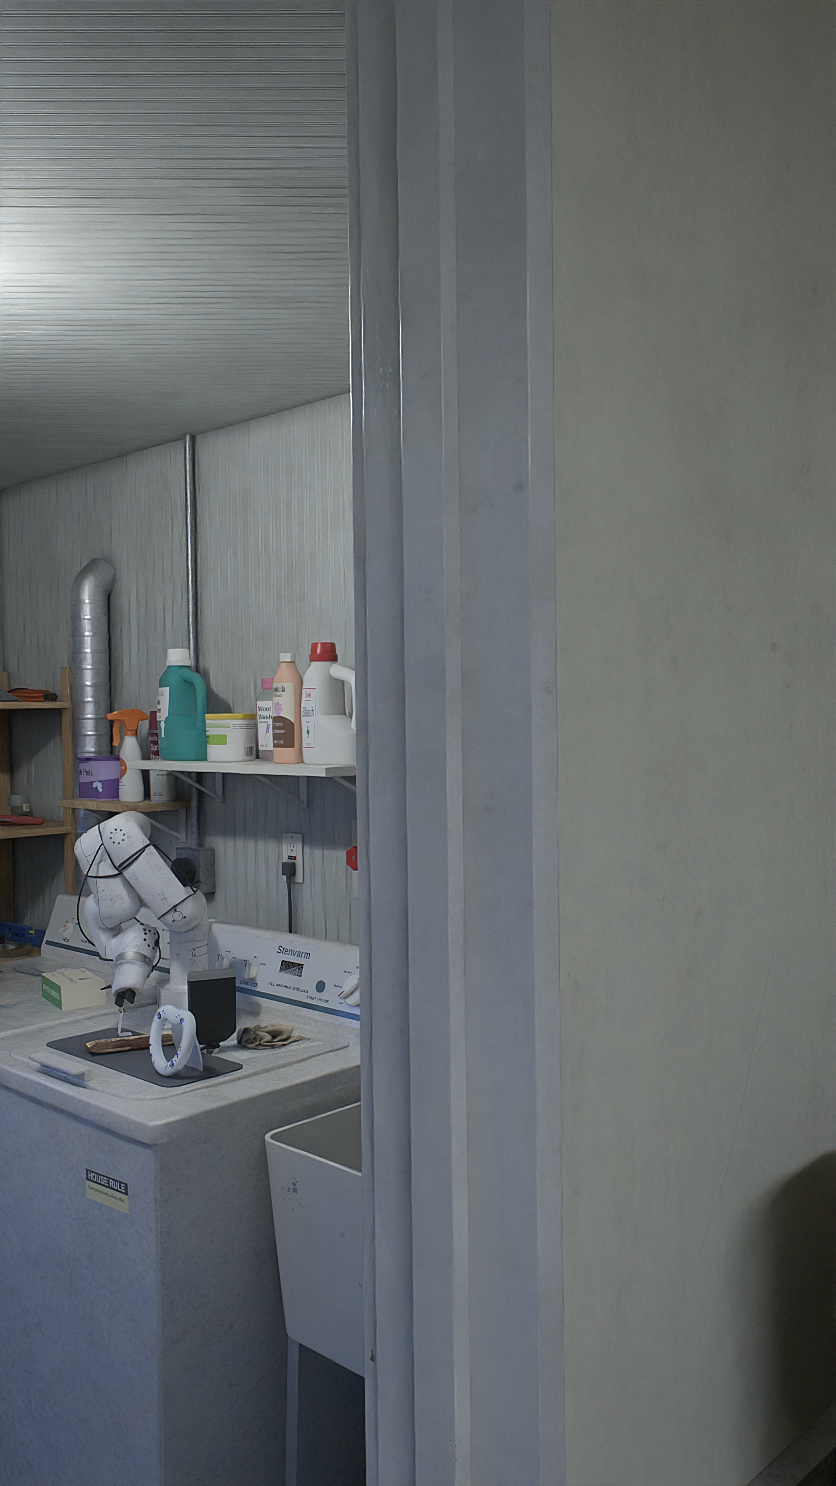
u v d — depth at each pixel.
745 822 0.749
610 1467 0.650
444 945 0.627
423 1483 0.648
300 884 2.858
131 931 2.560
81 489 3.476
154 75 1.356
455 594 0.626
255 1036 2.371
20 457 3.330
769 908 0.772
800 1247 0.805
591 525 0.632
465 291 0.621
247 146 1.527
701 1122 0.715
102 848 2.543
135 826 2.463
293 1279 2.029
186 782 3.162
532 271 0.595
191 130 1.483
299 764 2.592
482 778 0.622
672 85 0.683
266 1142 2.050
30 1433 2.263
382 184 0.660
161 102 1.415
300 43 1.295
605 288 0.639
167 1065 2.169
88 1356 2.114
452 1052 0.627
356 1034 2.451
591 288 0.630
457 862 0.628
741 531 0.743
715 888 0.724
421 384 0.627
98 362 2.446
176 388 2.647
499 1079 0.619
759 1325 0.766
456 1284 0.630
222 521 3.027
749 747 0.752
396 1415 0.678
